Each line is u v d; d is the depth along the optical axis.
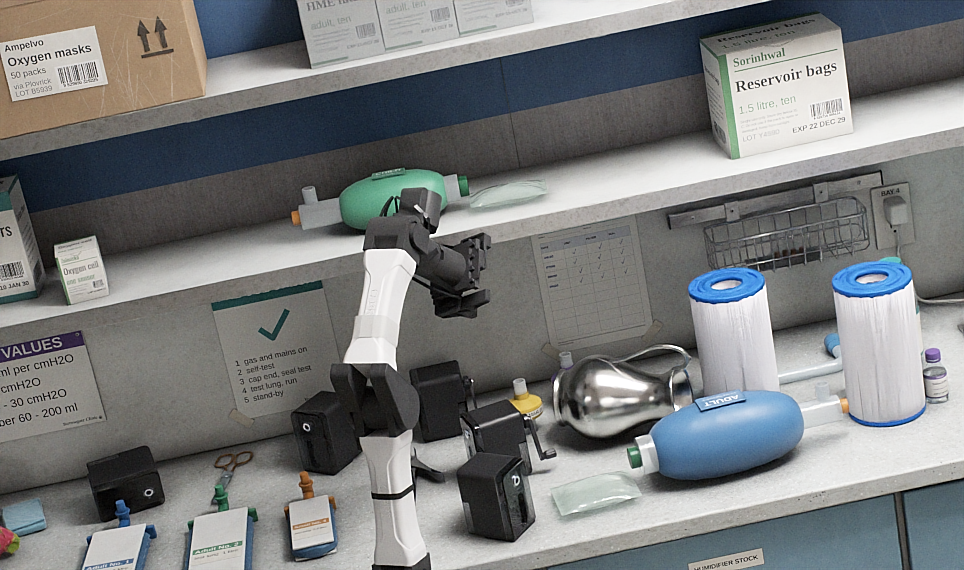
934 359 3.184
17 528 3.375
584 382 3.236
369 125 3.386
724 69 3.214
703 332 3.217
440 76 3.368
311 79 3.067
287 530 3.223
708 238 3.407
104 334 3.467
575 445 3.312
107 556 3.197
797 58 3.224
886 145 3.195
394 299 2.841
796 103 3.250
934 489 3.066
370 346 2.797
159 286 3.222
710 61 3.269
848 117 3.270
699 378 3.461
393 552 2.865
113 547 3.222
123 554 3.193
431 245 2.951
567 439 3.338
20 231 3.245
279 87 3.067
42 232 3.398
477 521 3.067
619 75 3.397
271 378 3.525
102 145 3.354
